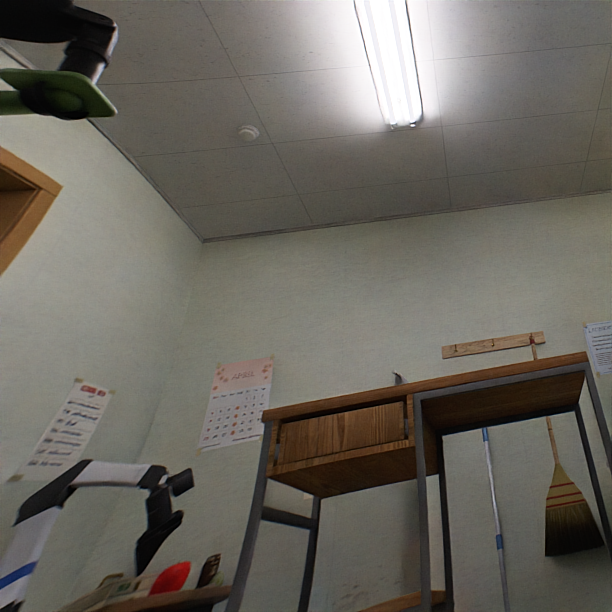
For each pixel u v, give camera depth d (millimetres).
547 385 1794
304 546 2357
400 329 2968
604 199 3569
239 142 2725
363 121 2747
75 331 2262
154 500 2052
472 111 2815
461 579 2287
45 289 2155
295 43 2318
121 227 2560
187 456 2575
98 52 682
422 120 2808
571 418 2685
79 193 2346
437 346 2909
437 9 2297
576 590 2275
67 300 2235
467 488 2485
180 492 2087
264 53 2333
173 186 2905
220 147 2732
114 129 2544
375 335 2944
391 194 3270
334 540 2366
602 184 3559
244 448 2587
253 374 2802
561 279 3179
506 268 3221
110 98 2407
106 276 2433
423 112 2764
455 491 2477
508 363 2855
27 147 2170
